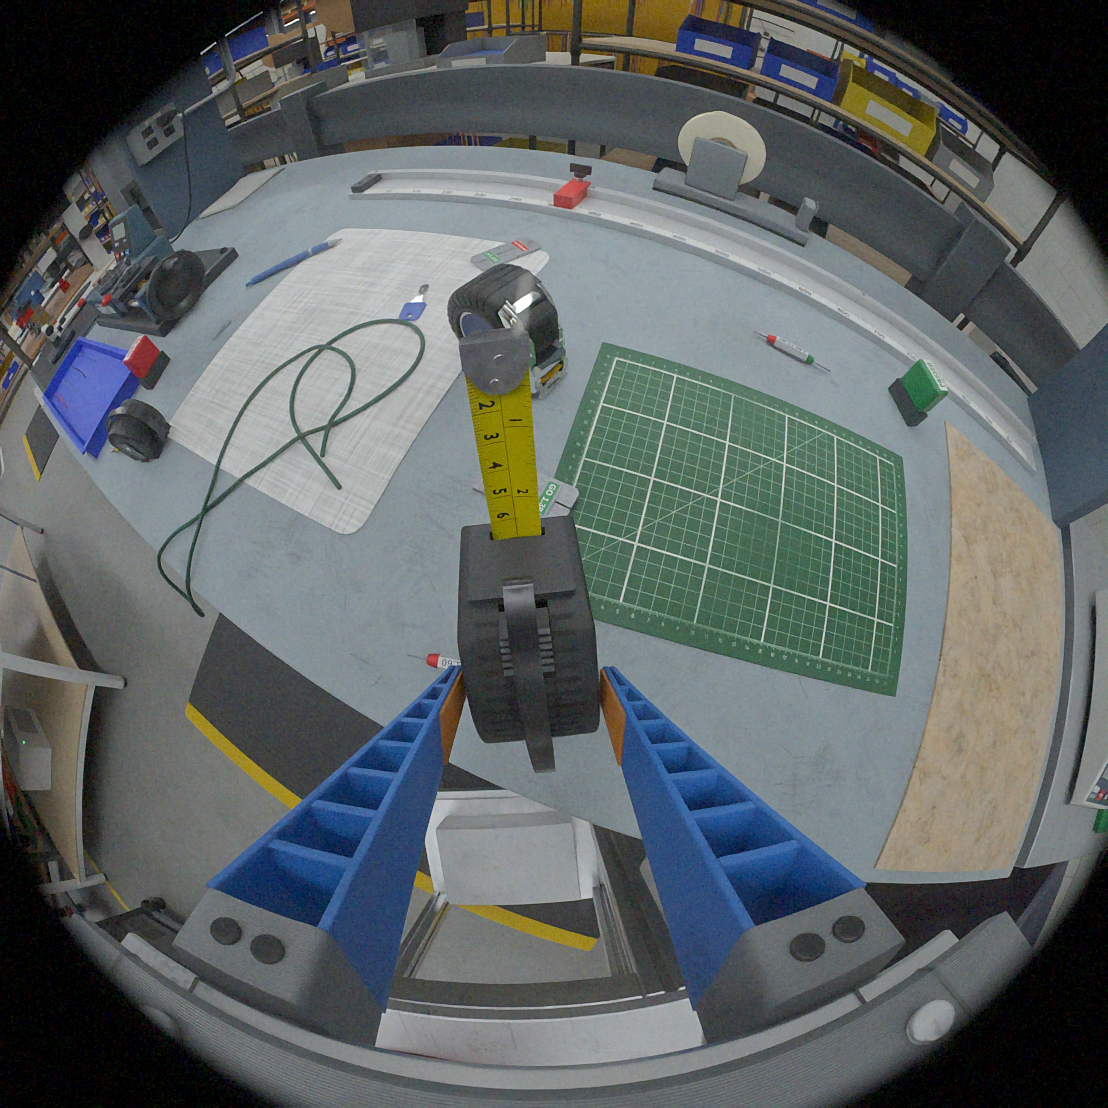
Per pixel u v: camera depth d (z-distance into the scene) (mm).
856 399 332
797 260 360
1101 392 185
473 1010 172
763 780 241
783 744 247
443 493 293
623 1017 164
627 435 305
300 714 1057
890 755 242
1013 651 259
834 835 226
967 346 389
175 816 906
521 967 859
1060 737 232
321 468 296
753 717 253
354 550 280
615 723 112
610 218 381
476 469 298
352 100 506
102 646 1061
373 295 353
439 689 118
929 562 287
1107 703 182
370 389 317
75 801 647
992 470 319
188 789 949
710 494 294
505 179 401
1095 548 306
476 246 375
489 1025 160
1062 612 274
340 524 283
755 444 307
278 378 323
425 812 80
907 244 464
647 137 526
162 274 287
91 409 327
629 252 377
